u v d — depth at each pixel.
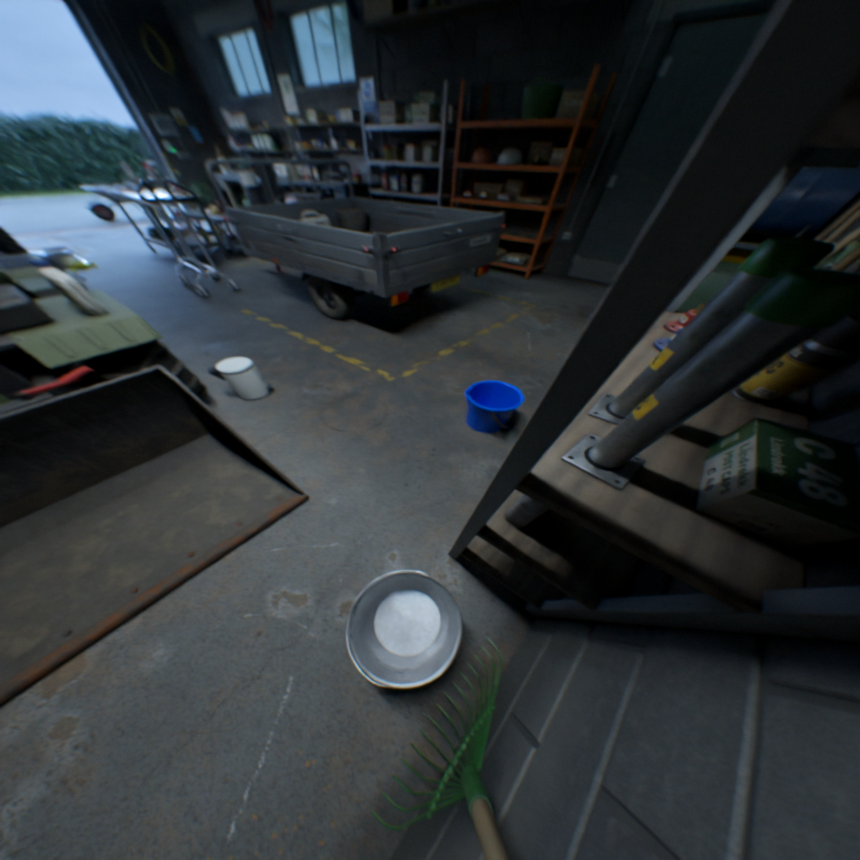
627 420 0.363
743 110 0.112
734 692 0.307
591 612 0.595
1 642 0.847
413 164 3.335
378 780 0.692
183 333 2.347
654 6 2.023
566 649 0.645
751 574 0.328
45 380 1.146
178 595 0.973
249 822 0.647
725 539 0.358
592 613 0.596
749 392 0.551
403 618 0.930
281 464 1.383
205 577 1.015
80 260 3.698
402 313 2.693
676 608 0.403
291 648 0.873
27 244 4.382
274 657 0.857
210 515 1.148
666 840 0.265
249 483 1.261
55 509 1.116
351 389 1.825
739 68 1.993
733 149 0.119
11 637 0.856
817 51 0.097
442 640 0.819
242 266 3.706
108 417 1.067
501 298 3.002
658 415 0.322
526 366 2.048
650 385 0.443
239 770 0.700
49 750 0.720
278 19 3.487
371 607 0.878
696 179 0.130
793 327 0.214
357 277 1.873
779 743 0.251
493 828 0.336
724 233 0.137
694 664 0.368
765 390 0.530
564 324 2.563
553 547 0.666
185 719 0.762
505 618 0.936
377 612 0.941
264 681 0.818
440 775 0.696
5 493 0.993
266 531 1.139
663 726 0.343
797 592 0.286
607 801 0.339
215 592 0.981
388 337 2.341
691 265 0.151
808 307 0.200
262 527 1.125
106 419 1.066
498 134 3.001
